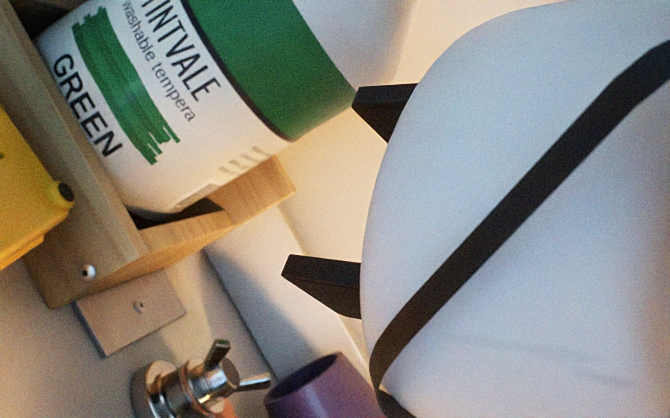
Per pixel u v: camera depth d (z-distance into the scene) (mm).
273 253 537
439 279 103
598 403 95
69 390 341
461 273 100
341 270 136
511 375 103
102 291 399
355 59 361
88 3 384
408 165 118
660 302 86
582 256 96
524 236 101
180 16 352
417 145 118
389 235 116
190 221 418
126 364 391
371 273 119
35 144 352
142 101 359
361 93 156
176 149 371
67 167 350
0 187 290
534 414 103
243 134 375
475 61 121
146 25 356
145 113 361
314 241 548
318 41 352
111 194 354
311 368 494
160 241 374
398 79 530
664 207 89
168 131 365
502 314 102
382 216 119
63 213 320
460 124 114
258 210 472
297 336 539
